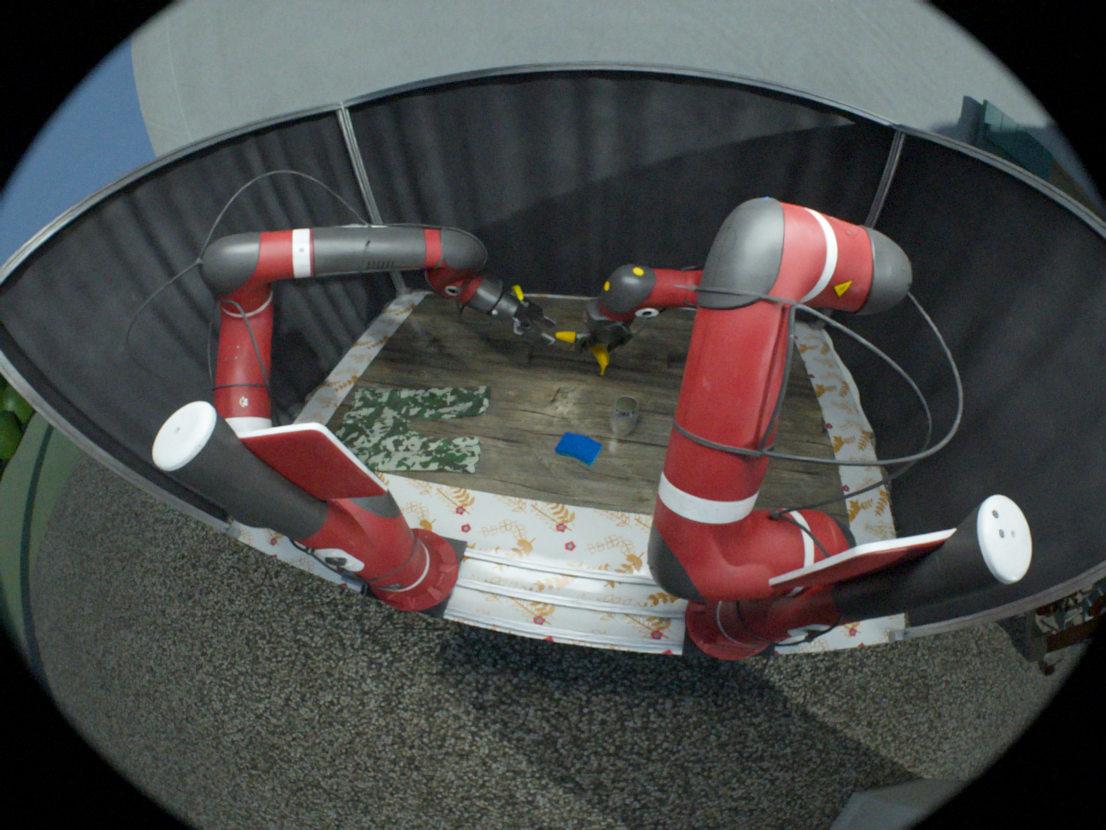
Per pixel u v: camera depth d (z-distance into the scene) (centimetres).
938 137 37.0
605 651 125.5
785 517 36.5
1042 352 28.5
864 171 70.2
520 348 120.6
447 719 104.9
